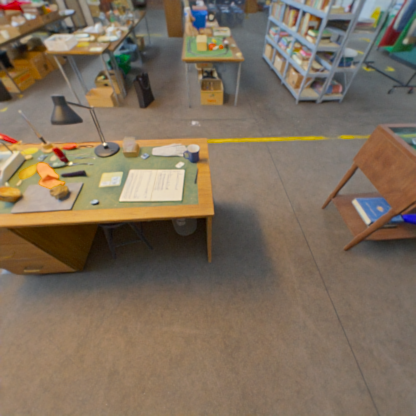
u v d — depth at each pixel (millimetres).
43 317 1357
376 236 1592
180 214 1018
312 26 3194
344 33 2874
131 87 3849
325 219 1929
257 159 2503
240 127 2985
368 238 1578
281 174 2332
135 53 4778
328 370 1208
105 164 1255
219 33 3632
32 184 1132
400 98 3767
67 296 1444
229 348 1268
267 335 1316
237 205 2020
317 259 1664
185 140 1442
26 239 1092
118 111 3228
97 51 2667
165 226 1843
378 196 1871
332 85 3477
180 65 4726
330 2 2515
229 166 2406
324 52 3702
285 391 1145
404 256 1697
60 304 1410
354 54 3049
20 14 3937
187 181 1172
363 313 1411
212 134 2848
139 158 1300
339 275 1582
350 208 1771
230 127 2980
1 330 1305
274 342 1292
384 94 3872
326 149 2669
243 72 4504
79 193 1095
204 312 1395
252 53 5480
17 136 2722
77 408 1085
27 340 1274
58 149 1185
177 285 1508
